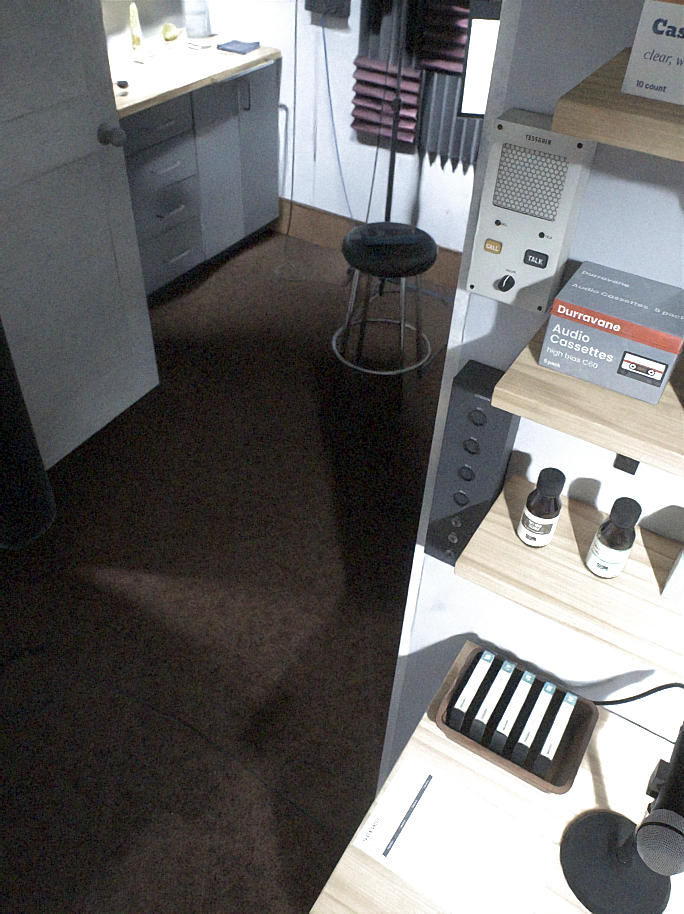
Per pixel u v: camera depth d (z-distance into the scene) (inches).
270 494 98.19
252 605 85.16
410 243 99.02
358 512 96.45
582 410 25.47
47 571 87.51
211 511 95.54
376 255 96.29
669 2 18.75
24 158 78.71
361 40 120.24
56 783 69.59
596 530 34.36
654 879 35.38
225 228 137.00
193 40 131.50
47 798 68.56
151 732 73.59
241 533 93.03
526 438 35.36
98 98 84.27
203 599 85.49
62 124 81.32
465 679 42.20
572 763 38.46
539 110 26.73
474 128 119.93
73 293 91.72
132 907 62.35
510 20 25.72
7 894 62.68
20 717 74.19
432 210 132.74
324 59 127.25
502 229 28.37
